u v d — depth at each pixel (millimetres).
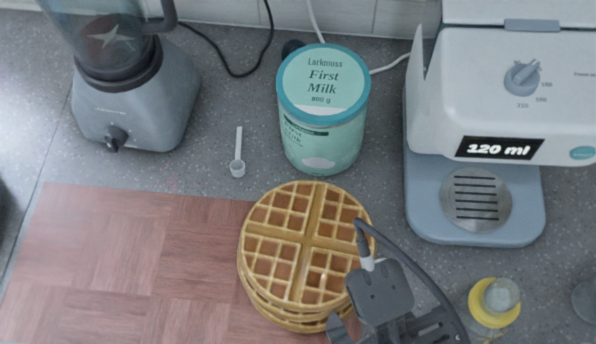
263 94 986
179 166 925
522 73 593
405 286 492
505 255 849
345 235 749
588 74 624
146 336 803
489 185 863
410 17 990
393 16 993
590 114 601
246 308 818
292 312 742
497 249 854
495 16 657
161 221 881
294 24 1038
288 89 785
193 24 1058
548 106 606
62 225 881
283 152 934
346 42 1034
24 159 935
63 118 969
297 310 712
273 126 956
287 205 770
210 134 951
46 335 806
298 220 760
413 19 994
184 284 836
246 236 751
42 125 964
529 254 849
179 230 874
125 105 842
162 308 820
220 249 859
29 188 911
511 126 599
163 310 819
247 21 1046
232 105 977
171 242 865
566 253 849
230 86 995
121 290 833
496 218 839
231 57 1023
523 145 620
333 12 1000
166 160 930
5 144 948
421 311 814
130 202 896
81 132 956
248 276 726
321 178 911
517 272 837
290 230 752
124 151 939
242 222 878
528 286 828
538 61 600
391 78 997
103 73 804
